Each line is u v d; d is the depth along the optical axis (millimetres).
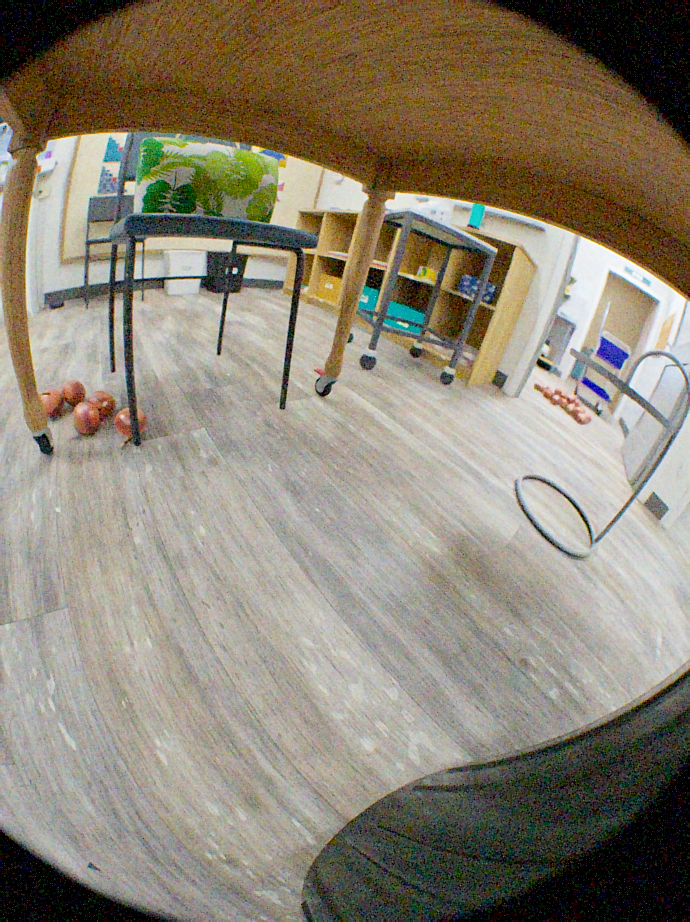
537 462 946
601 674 299
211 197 428
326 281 2110
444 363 1559
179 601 362
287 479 610
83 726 178
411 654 362
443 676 334
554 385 2685
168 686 265
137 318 1319
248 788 184
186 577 395
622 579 519
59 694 195
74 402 621
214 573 412
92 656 257
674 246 122
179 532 453
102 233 1453
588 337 4536
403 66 124
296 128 353
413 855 55
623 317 3639
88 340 1008
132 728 205
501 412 1269
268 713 270
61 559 343
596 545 624
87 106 126
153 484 517
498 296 1450
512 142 210
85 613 298
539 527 627
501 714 276
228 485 561
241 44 96
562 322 3278
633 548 643
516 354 1486
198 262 1844
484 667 346
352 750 242
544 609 440
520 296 1257
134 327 1196
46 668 212
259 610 383
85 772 128
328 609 405
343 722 273
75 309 1403
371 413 920
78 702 200
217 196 433
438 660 356
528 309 1334
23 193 171
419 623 405
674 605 416
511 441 1028
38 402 409
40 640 237
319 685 311
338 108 279
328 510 565
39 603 275
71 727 169
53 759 117
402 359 1516
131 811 110
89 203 1161
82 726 177
